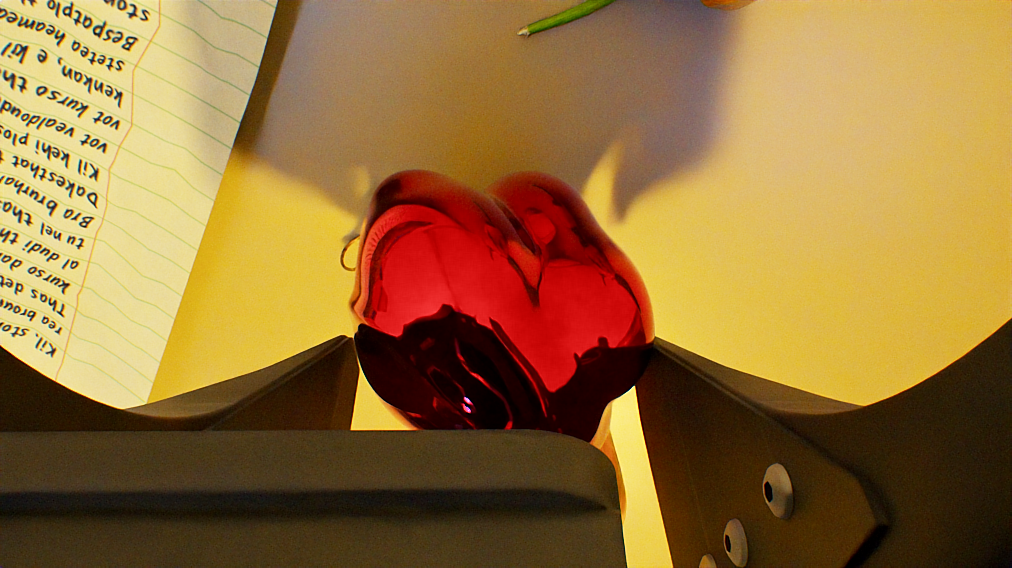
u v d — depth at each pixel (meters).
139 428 0.070
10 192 0.181
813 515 0.077
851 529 0.069
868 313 0.195
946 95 0.173
